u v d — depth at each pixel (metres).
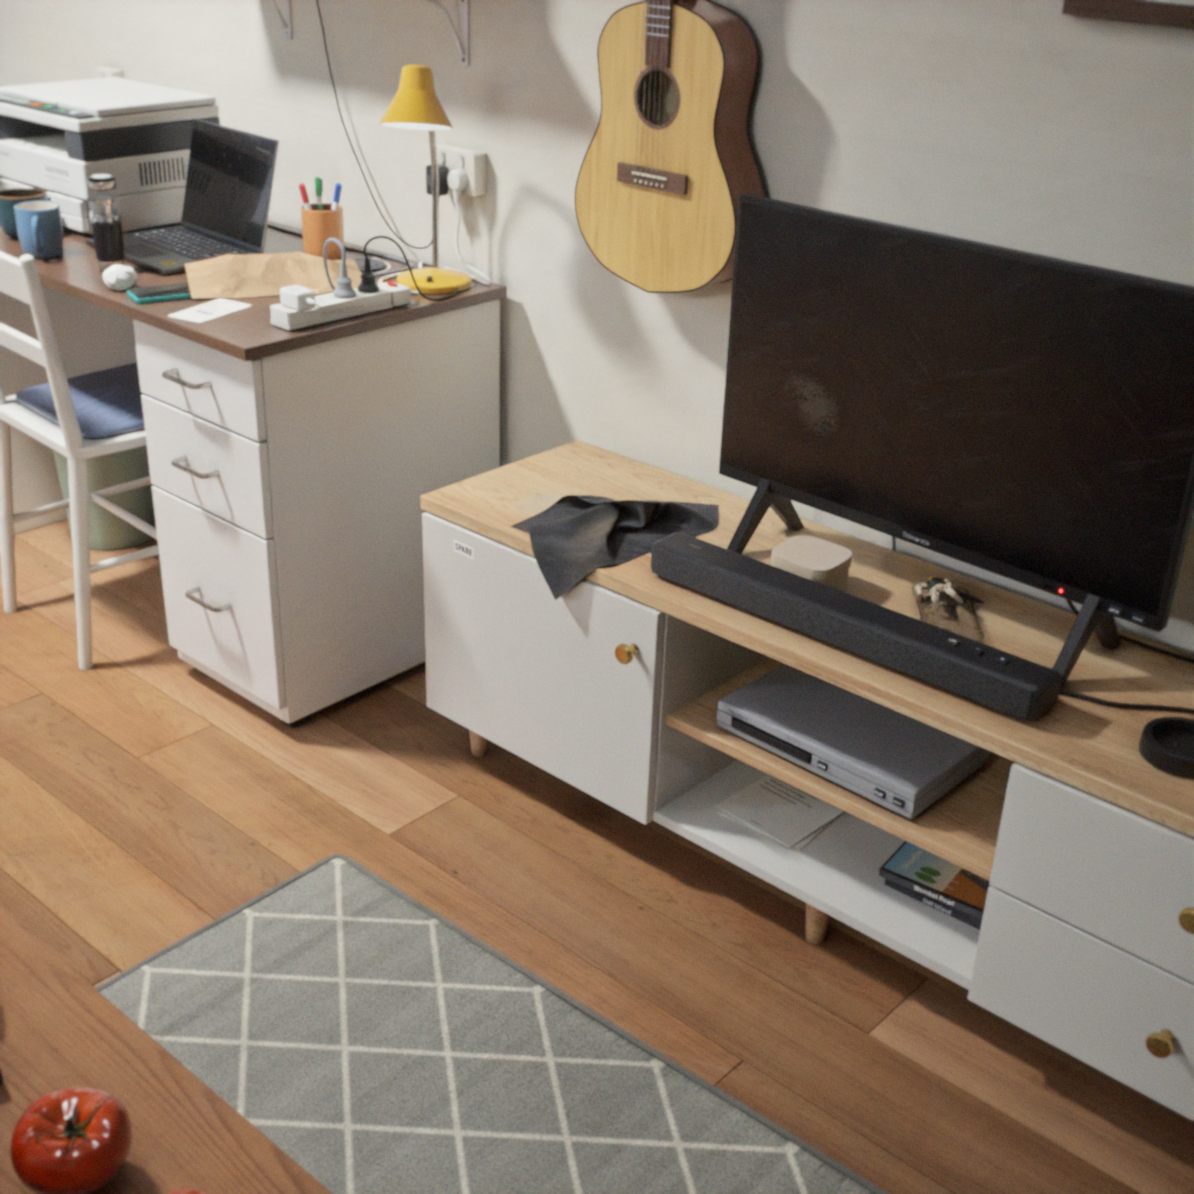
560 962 2.142
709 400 2.478
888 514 2.091
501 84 2.569
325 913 2.215
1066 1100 1.931
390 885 2.280
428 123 2.367
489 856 2.365
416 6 2.648
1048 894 1.807
